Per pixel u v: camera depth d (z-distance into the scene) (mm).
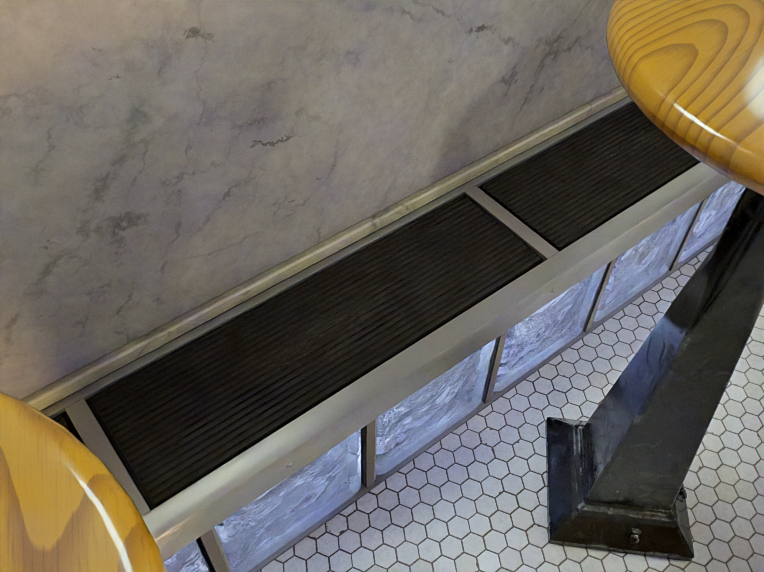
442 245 975
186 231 779
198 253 811
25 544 265
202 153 727
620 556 961
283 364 845
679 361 741
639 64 482
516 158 1093
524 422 1089
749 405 1117
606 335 1199
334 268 942
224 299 876
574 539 958
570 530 958
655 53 489
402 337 871
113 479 290
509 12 891
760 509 1008
